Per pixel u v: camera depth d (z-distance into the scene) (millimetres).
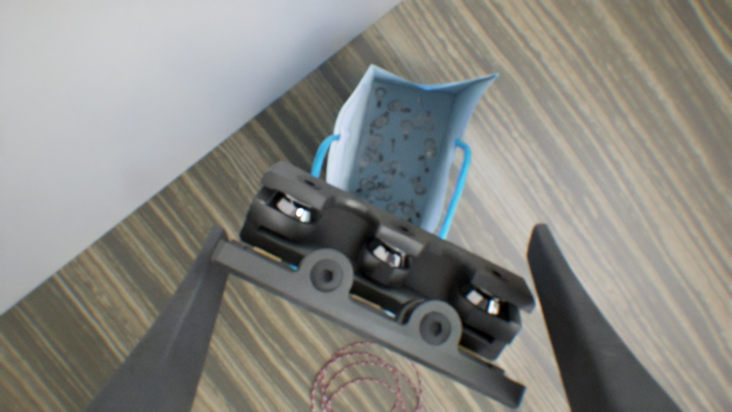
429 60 533
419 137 543
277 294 110
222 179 564
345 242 140
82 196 389
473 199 547
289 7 320
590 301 105
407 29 531
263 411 595
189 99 351
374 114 543
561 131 532
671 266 541
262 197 128
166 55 262
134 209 572
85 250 586
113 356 600
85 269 589
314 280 111
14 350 608
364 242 139
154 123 347
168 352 99
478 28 525
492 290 127
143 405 90
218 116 448
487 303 128
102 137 305
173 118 366
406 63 535
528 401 570
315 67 538
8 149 238
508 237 549
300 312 577
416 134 542
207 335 117
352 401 585
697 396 556
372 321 111
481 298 128
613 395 87
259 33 326
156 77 279
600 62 521
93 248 585
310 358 582
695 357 551
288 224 128
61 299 596
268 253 132
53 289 595
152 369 95
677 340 550
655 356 554
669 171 529
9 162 251
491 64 529
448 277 139
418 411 581
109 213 505
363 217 133
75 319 597
